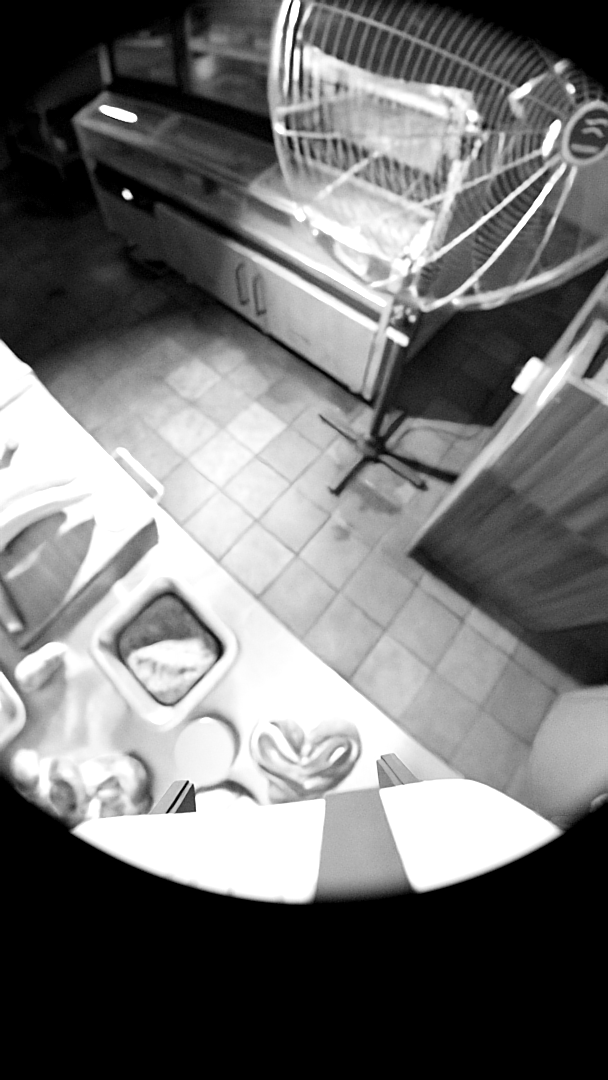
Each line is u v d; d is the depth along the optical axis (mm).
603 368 611
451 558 1410
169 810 106
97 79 2387
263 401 1834
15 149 3217
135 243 2237
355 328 1493
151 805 463
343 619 1381
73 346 1950
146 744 511
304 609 1391
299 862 57
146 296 2155
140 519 653
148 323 2050
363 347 1536
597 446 561
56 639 571
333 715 513
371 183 1279
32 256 2323
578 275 2499
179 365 1915
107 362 1906
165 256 2108
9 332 1984
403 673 1300
